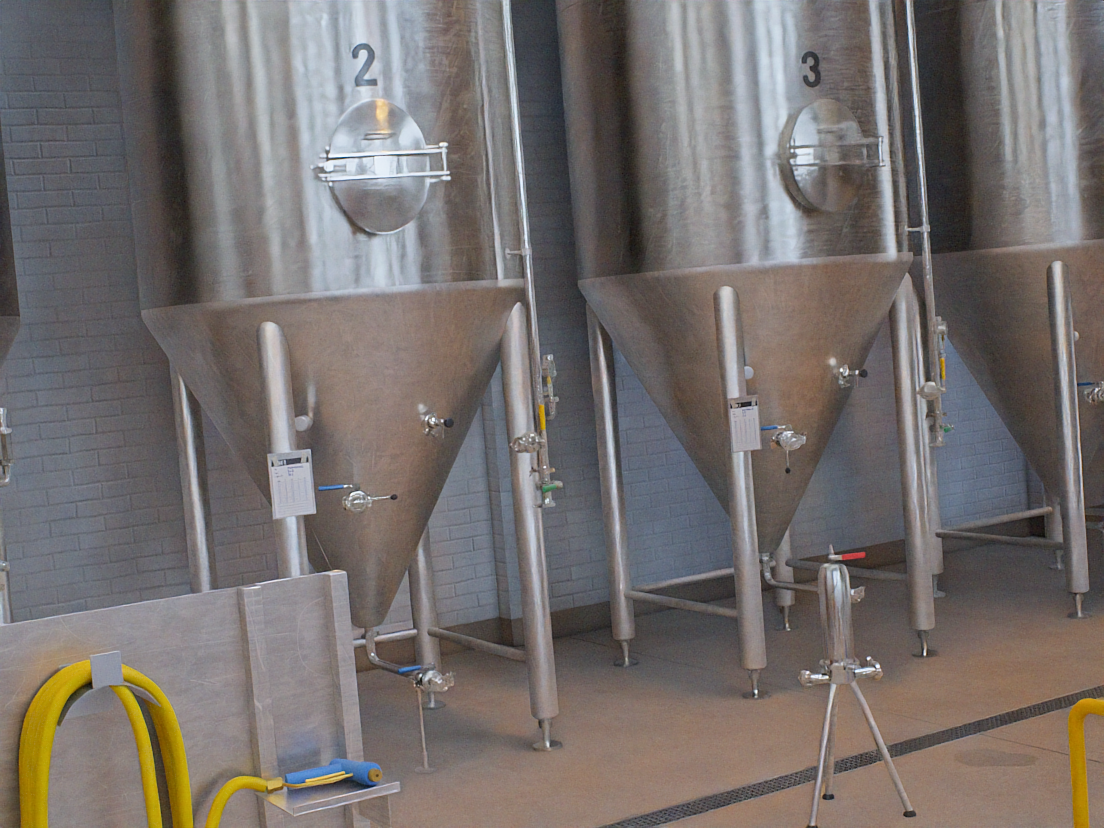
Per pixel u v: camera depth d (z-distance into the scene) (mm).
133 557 7787
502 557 8745
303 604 3546
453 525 8691
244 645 3461
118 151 7730
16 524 7498
